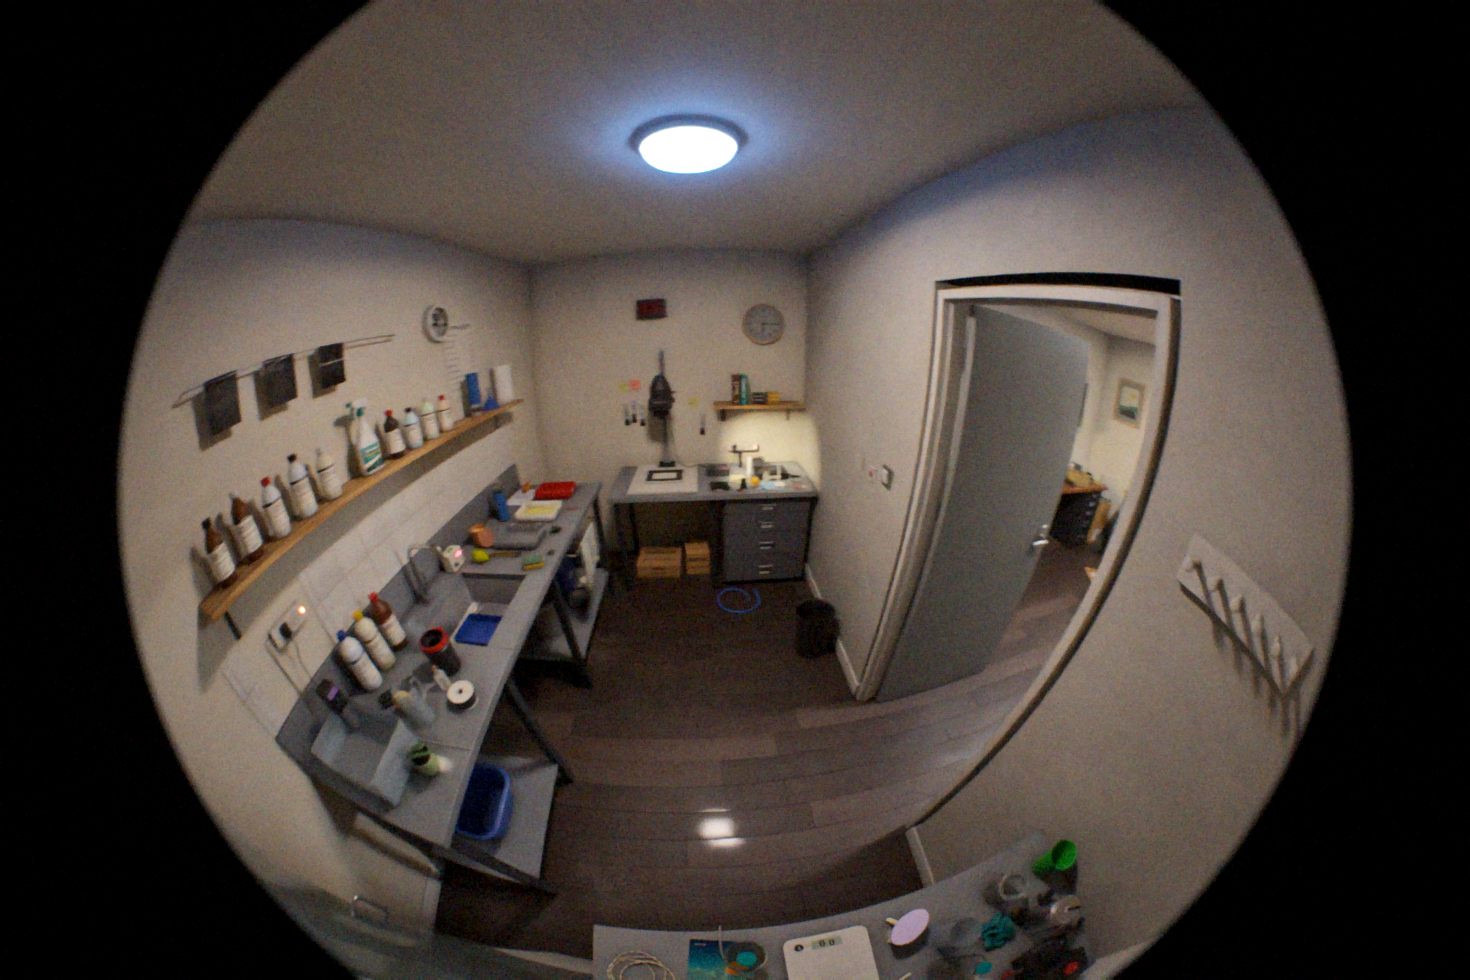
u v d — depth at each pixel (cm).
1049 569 281.3
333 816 35.8
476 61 22.7
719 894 90.6
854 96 50.1
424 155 47.2
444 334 137.3
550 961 36.7
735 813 127.8
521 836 89.4
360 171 36.6
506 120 48.0
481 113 41.0
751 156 89.9
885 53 31.7
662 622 247.2
